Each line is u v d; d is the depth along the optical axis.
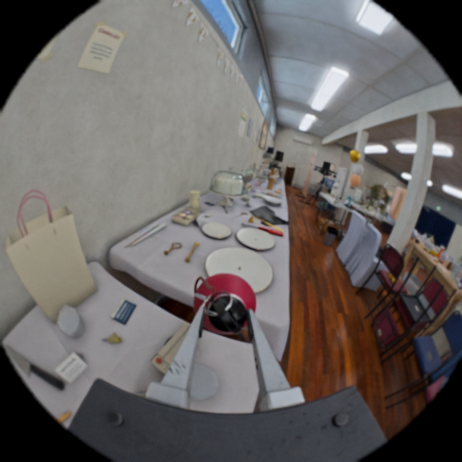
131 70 0.335
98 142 0.388
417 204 1.196
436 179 2.500
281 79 2.605
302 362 0.837
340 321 1.183
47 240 0.186
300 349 0.943
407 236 1.405
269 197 1.600
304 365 0.811
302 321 1.200
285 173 8.081
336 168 7.679
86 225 0.444
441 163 1.488
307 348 0.948
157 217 0.927
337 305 1.381
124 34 0.170
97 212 0.489
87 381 0.123
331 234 2.530
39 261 0.162
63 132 0.228
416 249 1.249
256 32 1.065
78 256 0.287
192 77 0.698
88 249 0.469
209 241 0.774
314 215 4.223
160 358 0.214
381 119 1.876
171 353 0.230
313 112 4.153
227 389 0.231
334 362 0.796
